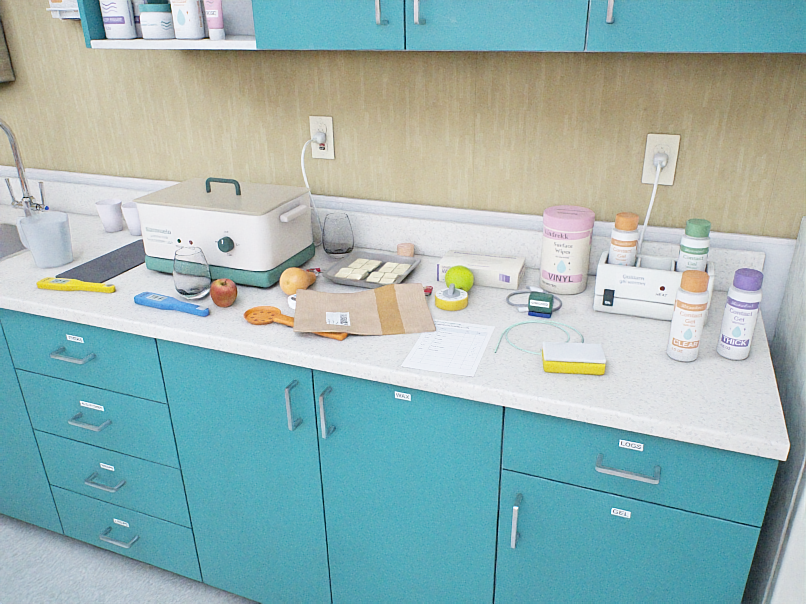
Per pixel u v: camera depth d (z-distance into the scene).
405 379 1.229
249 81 1.834
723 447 1.047
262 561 1.650
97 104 2.064
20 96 2.170
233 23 1.773
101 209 1.986
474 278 1.591
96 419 1.676
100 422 1.675
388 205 1.811
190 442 1.574
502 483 1.273
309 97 1.785
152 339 1.482
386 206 1.814
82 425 1.641
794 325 1.329
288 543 1.585
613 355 1.270
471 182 1.708
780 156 1.425
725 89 1.415
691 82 1.433
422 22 1.258
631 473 1.117
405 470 1.353
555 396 1.141
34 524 1.997
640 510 1.181
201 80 1.890
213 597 1.867
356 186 1.837
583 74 1.508
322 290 1.585
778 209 1.467
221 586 1.759
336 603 1.606
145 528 1.785
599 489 1.196
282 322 1.405
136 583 1.917
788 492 1.182
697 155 1.485
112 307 1.515
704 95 1.434
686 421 1.067
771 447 1.018
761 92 1.392
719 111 1.435
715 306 1.465
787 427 1.261
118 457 1.705
